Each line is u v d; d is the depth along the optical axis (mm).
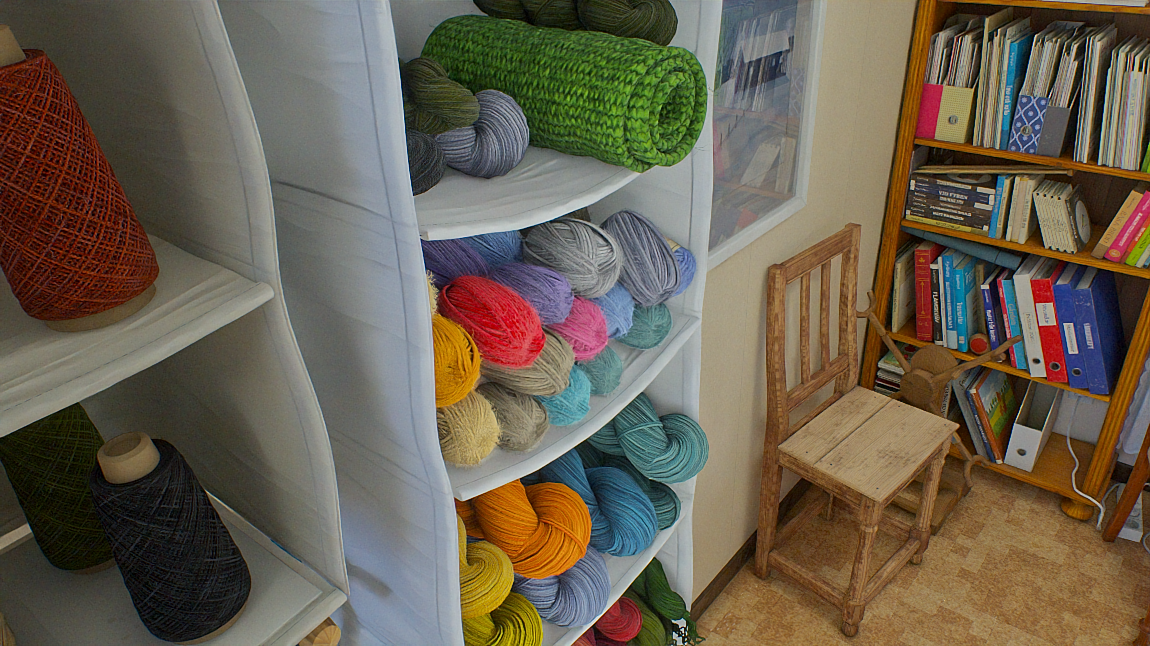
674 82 671
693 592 2240
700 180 842
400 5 974
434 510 680
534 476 943
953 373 2309
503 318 677
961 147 2335
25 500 655
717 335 1902
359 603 831
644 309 849
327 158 575
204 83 495
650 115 669
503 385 755
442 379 650
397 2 970
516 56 732
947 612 2283
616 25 749
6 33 443
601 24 753
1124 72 2044
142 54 535
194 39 479
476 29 773
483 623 815
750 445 2258
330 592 664
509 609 834
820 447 2141
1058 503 2642
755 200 1825
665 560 1125
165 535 577
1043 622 2243
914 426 2205
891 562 2301
